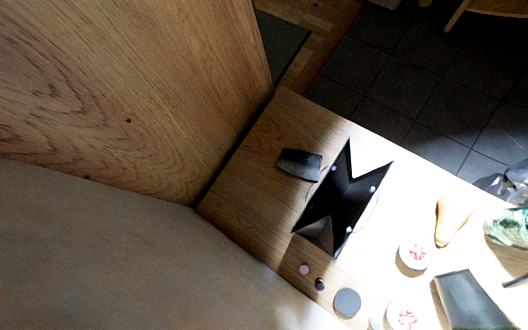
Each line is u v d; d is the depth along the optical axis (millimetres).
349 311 582
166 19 372
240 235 681
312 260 639
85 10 286
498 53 1522
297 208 672
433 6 1653
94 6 291
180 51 424
